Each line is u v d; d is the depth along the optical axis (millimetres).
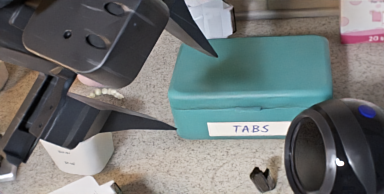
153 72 777
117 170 635
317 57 629
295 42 658
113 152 659
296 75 608
